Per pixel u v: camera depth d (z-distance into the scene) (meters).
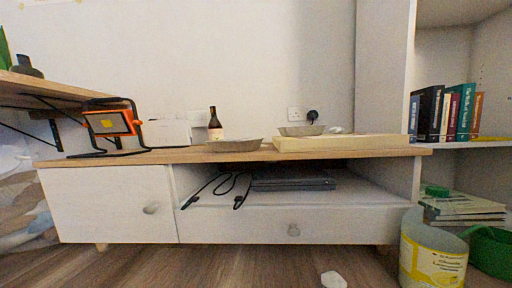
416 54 0.682
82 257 0.534
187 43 0.755
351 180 0.600
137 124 0.534
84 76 0.816
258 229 0.438
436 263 0.319
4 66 0.729
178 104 0.809
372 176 0.574
